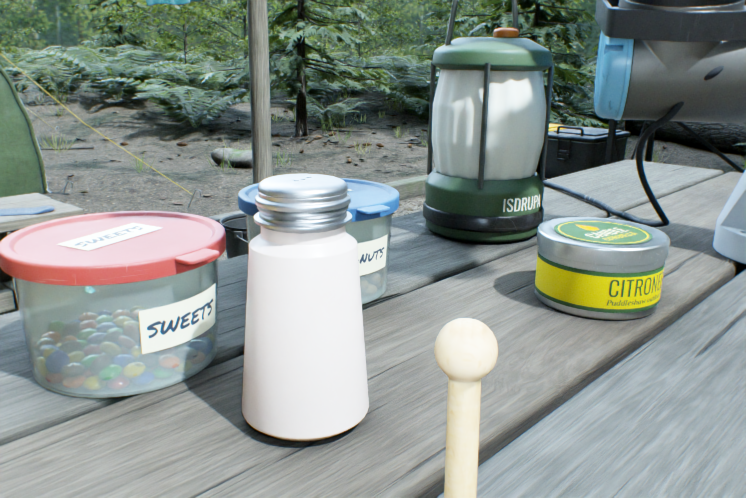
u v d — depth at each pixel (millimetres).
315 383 277
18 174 3982
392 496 256
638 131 6744
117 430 297
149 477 265
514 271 520
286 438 282
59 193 4131
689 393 337
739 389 341
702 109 530
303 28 5938
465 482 138
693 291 484
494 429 303
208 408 316
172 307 323
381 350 380
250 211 428
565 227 459
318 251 269
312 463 275
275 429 283
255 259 275
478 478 267
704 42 502
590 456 283
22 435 300
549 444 291
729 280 539
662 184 877
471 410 134
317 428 282
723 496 259
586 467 275
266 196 269
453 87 573
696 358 376
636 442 294
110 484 260
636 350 386
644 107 539
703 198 795
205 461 276
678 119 550
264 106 2881
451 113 575
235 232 2585
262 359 280
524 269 525
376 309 440
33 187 4068
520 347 386
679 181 899
